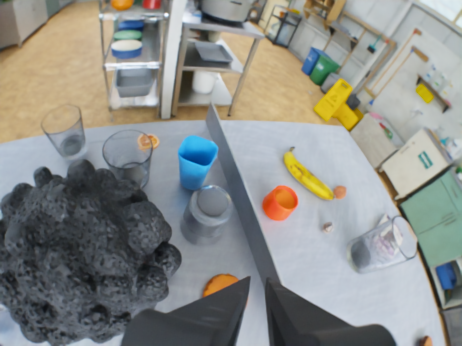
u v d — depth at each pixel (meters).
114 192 0.212
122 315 0.168
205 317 0.054
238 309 0.068
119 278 0.154
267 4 4.235
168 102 1.602
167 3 0.928
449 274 1.515
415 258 0.499
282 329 0.059
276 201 0.385
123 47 1.195
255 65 2.934
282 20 3.443
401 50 1.843
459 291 1.330
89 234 0.152
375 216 0.539
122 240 0.167
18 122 1.275
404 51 1.855
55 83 1.650
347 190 0.559
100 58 2.076
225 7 1.095
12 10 1.302
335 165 0.605
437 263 1.500
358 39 2.459
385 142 2.077
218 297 0.071
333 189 0.542
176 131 0.493
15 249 0.101
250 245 0.381
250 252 0.381
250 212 0.366
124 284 0.156
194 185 0.395
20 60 1.730
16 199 0.143
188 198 0.407
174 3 0.928
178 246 0.350
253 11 4.604
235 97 1.799
